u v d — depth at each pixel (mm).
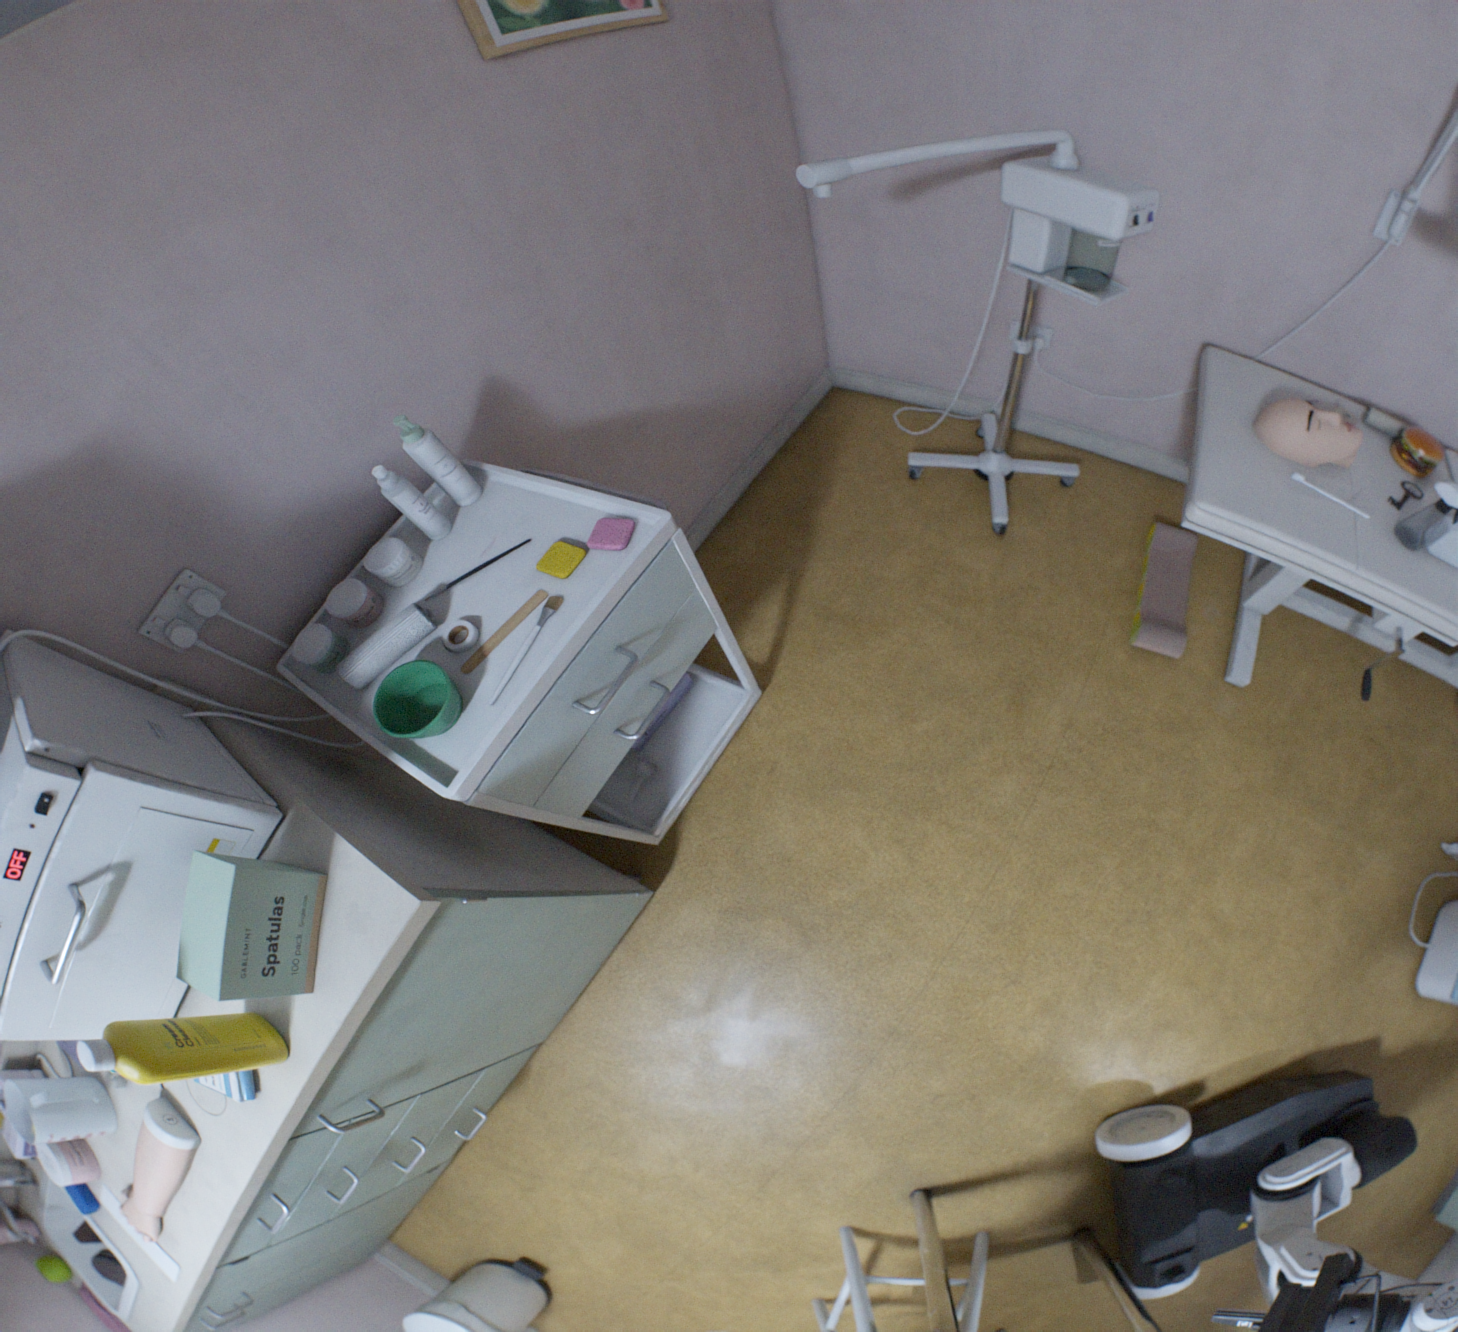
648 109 745
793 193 1231
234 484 601
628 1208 885
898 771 1338
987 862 1202
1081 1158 798
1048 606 1467
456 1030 684
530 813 755
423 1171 789
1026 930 1111
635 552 711
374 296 625
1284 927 958
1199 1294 439
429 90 460
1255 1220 428
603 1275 767
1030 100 765
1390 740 1084
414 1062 611
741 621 1593
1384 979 797
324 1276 532
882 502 1708
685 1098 1034
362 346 656
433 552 804
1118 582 1463
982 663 1427
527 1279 734
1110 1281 456
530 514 803
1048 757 1288
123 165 257
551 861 1003
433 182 574
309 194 457
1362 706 1149
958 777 1307
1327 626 1274
